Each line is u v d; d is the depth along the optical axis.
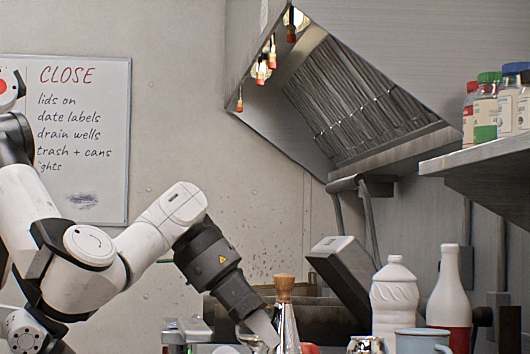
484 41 2.680
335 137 4.173
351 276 2.736
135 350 4.654
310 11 2.667
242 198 4.704
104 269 1.693
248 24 3.645
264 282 4.690
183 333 3.216
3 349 4.633
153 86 4.714
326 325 3.216
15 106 4.676
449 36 2.677
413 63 2.671
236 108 4.686
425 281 3.691
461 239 3.289
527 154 1.998
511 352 2.254
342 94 3.834
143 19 4.727
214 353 2.481
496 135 2.386
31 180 1.786
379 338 1.921
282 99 4.695
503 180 2.580
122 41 4.718
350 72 3.573
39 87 4.684
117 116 4.691
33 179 1.790
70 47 4.708
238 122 4.720
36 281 1.728
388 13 2.674
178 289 4.674
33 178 1.792
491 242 3.007
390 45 2.671
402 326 2.188
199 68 4.725
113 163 4.680
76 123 4.683
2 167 1.790
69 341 4.645
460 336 2.191
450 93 2.670
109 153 4.682
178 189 1.899
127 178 4.680
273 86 4.697
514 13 2.687
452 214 3.391
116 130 4.688
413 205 3.881
